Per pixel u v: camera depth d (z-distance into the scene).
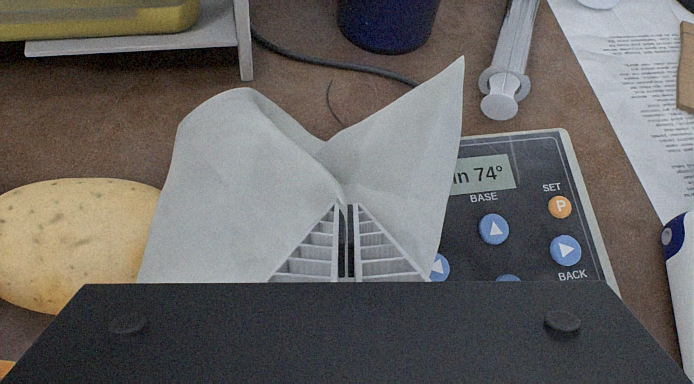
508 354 0.092
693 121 0.397
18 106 0.344
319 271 0.156
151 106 0.354
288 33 0.403
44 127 0.337
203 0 0.359
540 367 0.089
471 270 0.284
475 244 0.289
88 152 0.331
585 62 0.418
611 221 0.343
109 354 0.092
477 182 0.302
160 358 0.091
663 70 0.423
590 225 0.303
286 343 0.094
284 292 0.110
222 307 0.105
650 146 0.380
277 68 0.383
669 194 0.359
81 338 0.096
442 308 0.105
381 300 0.107
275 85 0.375
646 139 0.383
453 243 0.288
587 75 0.411
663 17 0.458
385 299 0.107
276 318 0.101
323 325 0.099
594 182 0.358
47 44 0.325
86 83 0.359
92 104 0.350
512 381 0.086
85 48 0.327
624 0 0.465
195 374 0.087
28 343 0.269
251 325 0.099
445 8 0.436
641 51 0.432
